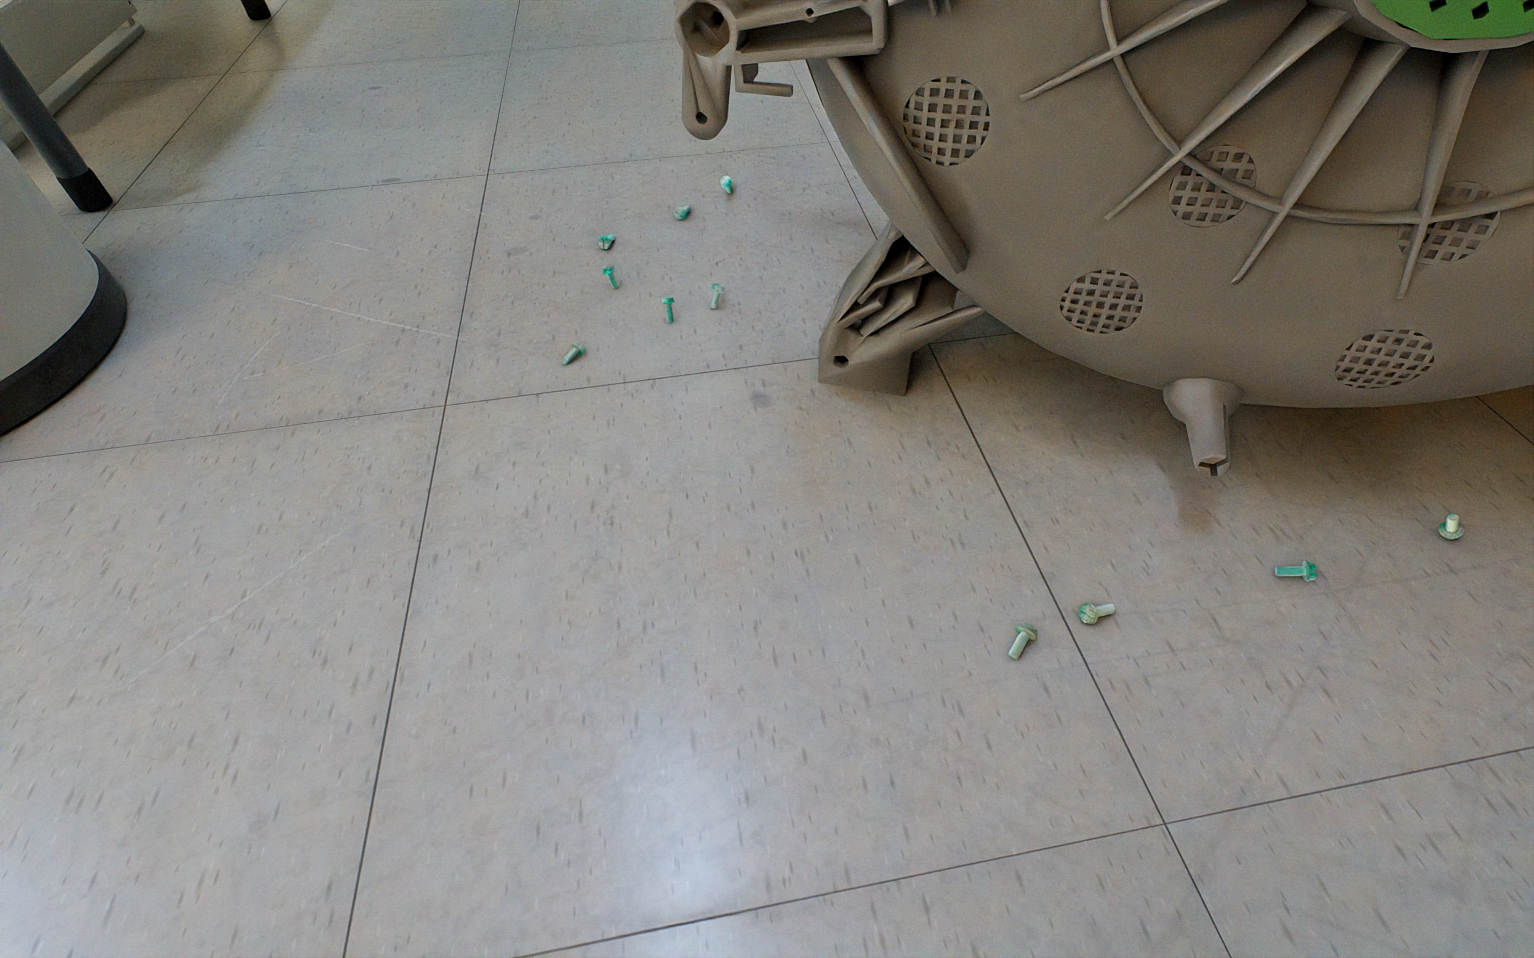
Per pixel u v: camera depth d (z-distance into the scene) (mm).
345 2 1005
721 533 396
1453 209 294
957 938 271
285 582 379
